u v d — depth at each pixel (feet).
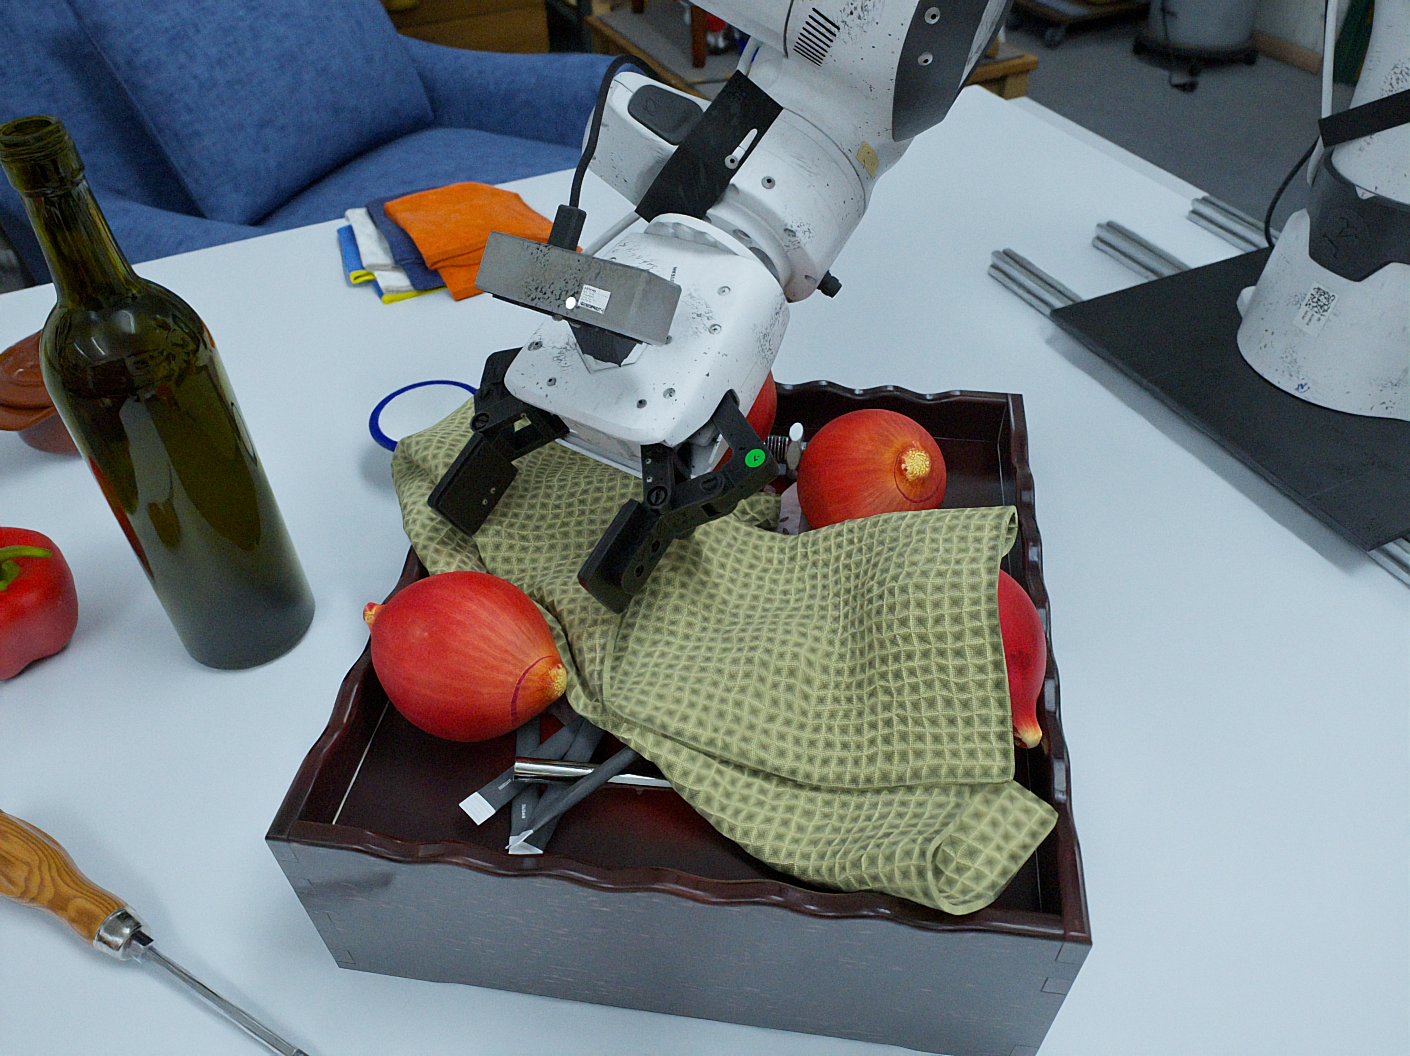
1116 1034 1.422
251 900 1.595
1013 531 1.439
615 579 1.371
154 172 5.228
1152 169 3.454
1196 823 1.658
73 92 4.875
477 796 1.362
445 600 1.357
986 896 1.186
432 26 10.199
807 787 1.367
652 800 1.404
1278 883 1.578
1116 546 2.127
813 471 1.616
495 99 5.982
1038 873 1.312
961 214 3.215
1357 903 1.550
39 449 2.373
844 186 1.547
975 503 1.830
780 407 1.975
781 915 1.207
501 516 1.654
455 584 1.379
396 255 2.911
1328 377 2.288
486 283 1.424
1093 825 1.660
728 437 1.413
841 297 2.866
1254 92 10.576
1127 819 1.667
